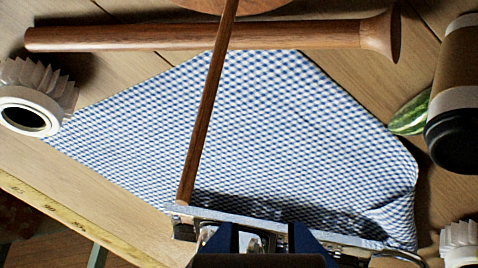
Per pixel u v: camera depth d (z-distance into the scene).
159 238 1.040
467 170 0.556
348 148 0.766
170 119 0.780
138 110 0.777
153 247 1.070
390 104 0.693
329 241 0.875
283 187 0.857
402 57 0.635
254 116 0.746
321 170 0.811
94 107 0.787
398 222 0.824
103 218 1.018
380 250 0.869
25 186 0.977
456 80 0.538
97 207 0.992
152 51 0.691
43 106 0.708
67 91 0.732
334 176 0.817
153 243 1.058
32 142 0.876
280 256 0.190
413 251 0.892
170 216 0.944
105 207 0.988
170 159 0.850
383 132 0.730
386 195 0.826
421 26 0.600
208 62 0.688
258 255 0.191
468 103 0.522
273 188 0.863
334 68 0.664
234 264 0.185
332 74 0.671
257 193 0.880
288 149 0.788
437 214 0.846
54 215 1.039
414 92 0.672
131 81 0.737
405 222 0.825
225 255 0.191
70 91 0.731
